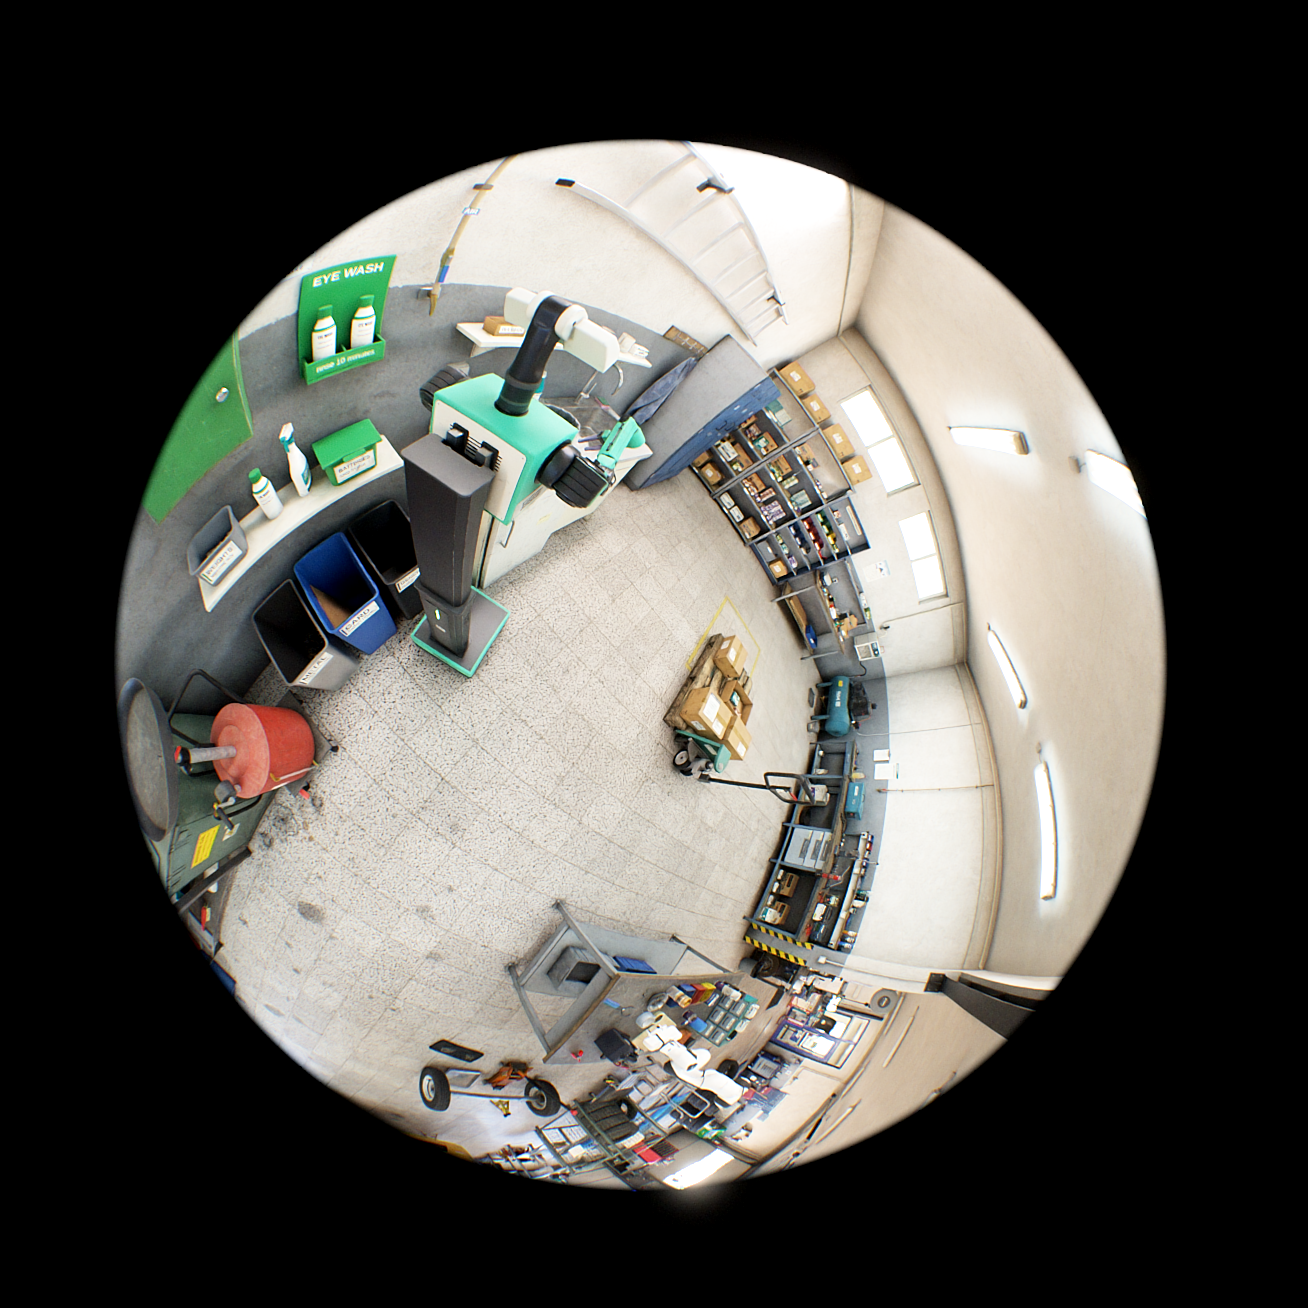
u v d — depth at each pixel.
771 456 3.072
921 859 1.803
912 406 1.304
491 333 0.381
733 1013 0.882
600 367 0.276
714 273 0.418
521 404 0.304
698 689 2.278
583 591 2.017
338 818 0.753
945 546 2.251
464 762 1.305
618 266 0.317
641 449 1.389
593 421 1.340
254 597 0.374
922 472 1.866
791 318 0.896
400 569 1.201
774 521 3.784
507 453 0.337
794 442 2.733
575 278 0.330
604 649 2.043
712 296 0.607
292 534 0.433
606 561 2.207
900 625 3.533
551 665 1.761
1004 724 1.456
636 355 0.877
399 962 0.611
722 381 1.373
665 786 2.157
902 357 0.774
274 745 0.397
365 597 1.052
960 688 2.765
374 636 0.964
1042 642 0.659
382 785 0.978
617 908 1.634
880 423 1.883
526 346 0.202
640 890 1.793
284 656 0.546
